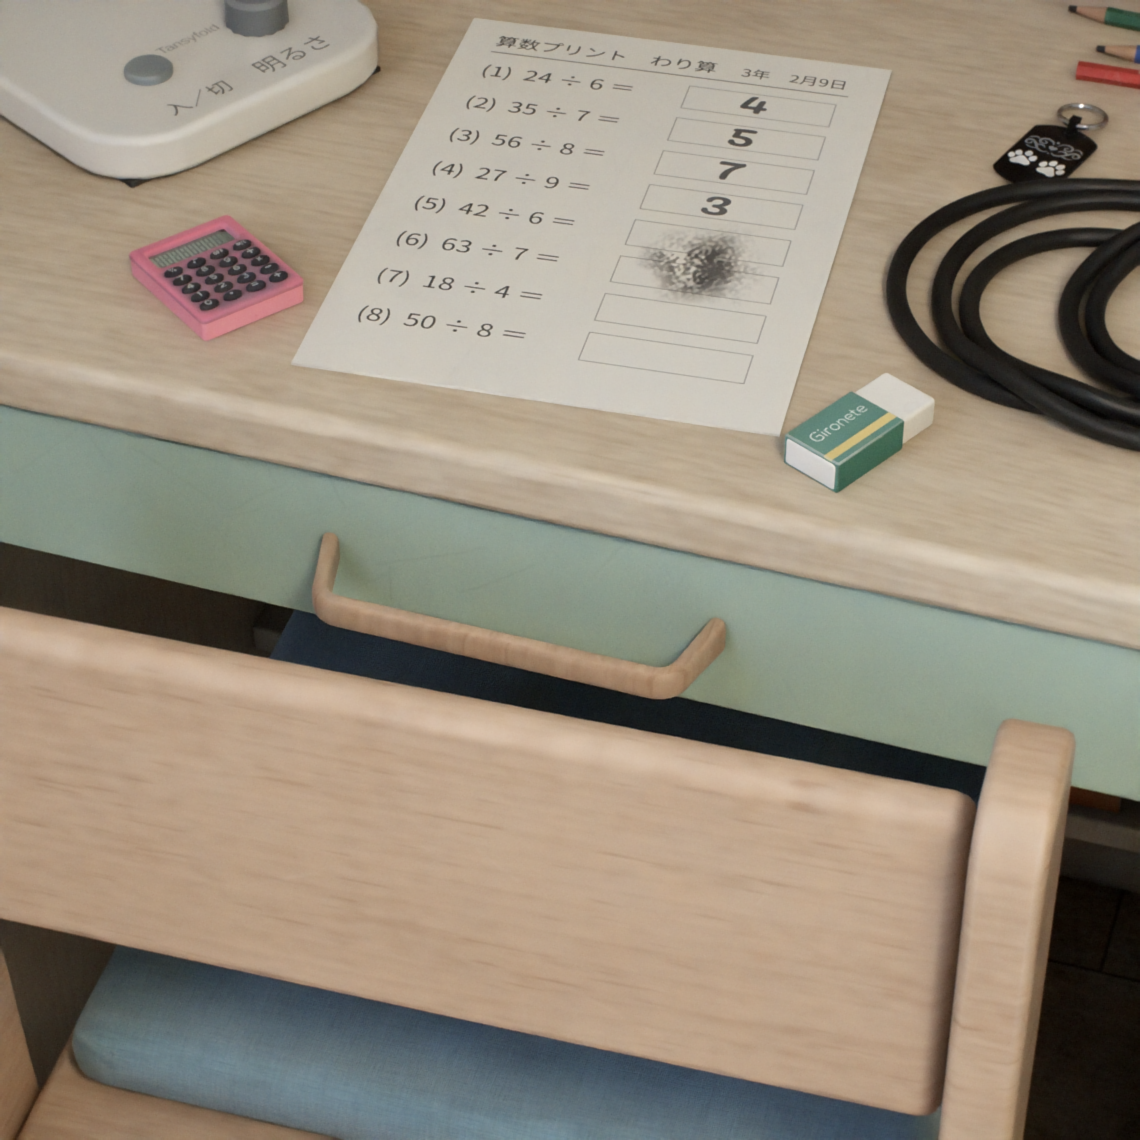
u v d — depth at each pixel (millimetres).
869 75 1279
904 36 1306
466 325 1140
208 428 1115
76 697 1000
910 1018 985
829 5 1326
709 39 1303
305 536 1140
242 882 1033
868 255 1178
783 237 1185
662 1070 1212
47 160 1230
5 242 1185
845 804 937
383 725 969
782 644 1095
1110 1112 1796
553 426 1094
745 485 1068
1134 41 1303
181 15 1275
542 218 1195
